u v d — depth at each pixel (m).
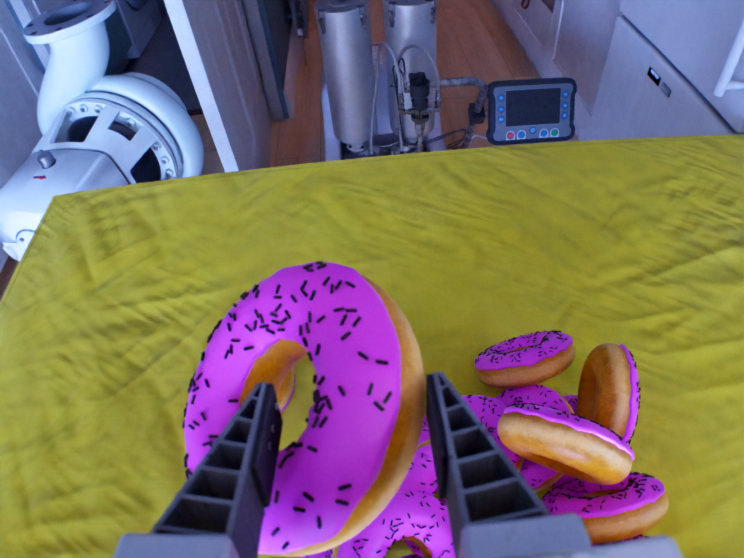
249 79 1.769
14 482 0.492
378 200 0.728
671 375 0.511
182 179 0.804
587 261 0.623
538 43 2.082
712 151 0.746
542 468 0.404
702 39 0.905
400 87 1.283
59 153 1.271
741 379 0.497
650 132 1.168
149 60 2.794
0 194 1.197
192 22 1.045
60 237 0.743
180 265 0.680
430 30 1.306
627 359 0.385
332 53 1.340
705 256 0.611
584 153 0.762
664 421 0.480
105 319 0.630
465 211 0.699
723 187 0.691
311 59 2.570
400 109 1.335
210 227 0.723
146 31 2.914
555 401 0.429
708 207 0.666
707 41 0.890
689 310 0.561
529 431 0.328
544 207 0.691
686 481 0.438
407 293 0.616
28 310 0.652
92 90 1.393
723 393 0.490
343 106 1.472
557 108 1.454
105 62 1.346
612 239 0.643
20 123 1.777
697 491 0.430
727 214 0.655
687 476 0.441
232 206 0.749
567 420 0.318
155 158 1.573
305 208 0.731
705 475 0.439
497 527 0.095
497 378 0.460
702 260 0.607
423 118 1.343
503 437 0.356
